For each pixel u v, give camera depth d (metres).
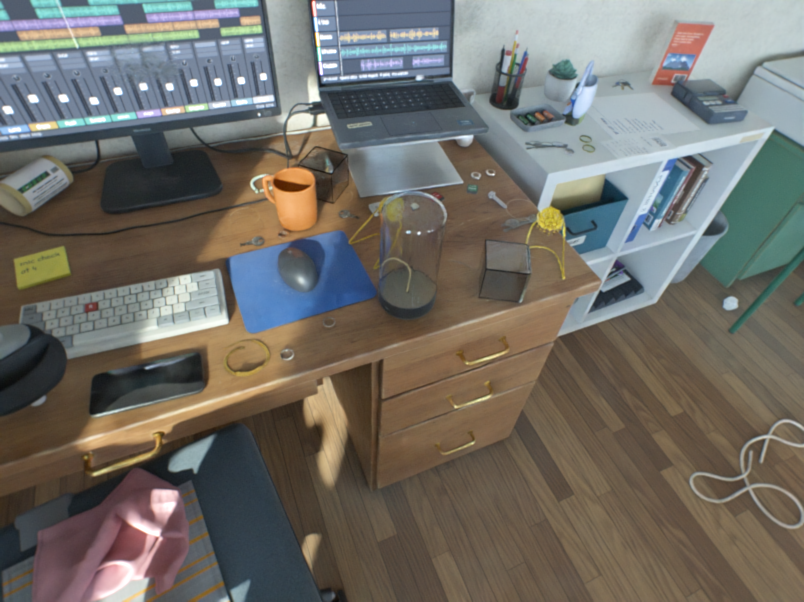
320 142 1.188
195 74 0.910
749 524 1.391
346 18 1.013
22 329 0.620
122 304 0.784
